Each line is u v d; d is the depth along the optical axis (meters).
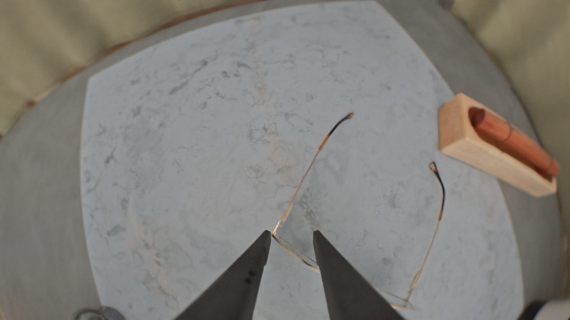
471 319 0.138
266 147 0.197
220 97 0.214
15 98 0.184
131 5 0.197
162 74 0.225
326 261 0.095
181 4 0.246
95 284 0.144
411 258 0.165
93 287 0.143
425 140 0.205
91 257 0.153
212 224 0.173
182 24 0.258
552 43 0.127
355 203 0.182
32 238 0.147
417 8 0.301
